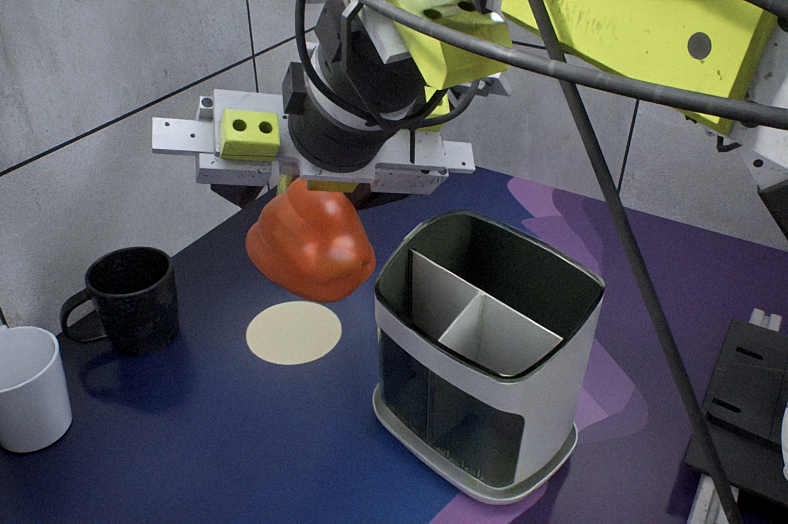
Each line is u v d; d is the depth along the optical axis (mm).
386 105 351
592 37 198
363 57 322
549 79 1002
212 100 415
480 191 1076
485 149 1116
